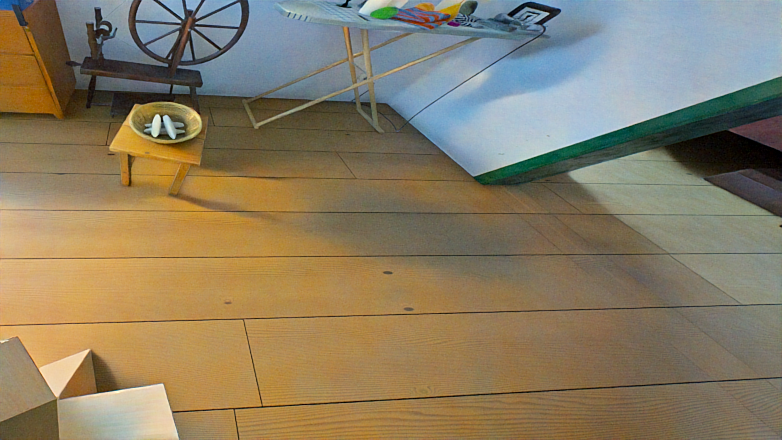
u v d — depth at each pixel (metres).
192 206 1.162
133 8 1.059
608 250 1.160
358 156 1.503
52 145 1.377
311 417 0.697
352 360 0.795
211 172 1.322
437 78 1.657
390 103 1.960
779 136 1.363
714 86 0.853
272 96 1.905
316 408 0.710
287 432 0.673
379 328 0.864
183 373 0.742
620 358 0.854
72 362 0.654
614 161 1.660
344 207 1.223
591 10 1.097
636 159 1.695
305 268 0.994
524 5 1.113
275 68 1.660
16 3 0.877
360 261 1.032
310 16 0.988
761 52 0.791
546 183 1.456
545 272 1.058
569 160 1.139
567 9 1.160
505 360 0.825
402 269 1.021
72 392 0.502
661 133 0.940
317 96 1.913
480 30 1.026
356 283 0.967
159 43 1.477
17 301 0.841
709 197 1.475
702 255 1.179
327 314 0.883
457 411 0.728
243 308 0.877
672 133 0.941
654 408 0.766
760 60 0.791
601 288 1.026
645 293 1.025
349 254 1.051
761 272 1.137
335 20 0.983
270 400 0.715
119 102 1.612
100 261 0.954
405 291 0.959
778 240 1.279
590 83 1.089
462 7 1.172
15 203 1.105
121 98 1.646
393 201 1.274
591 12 1.097
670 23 0.930
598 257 1.129
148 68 1.390
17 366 0.375
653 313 0.970
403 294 0.951
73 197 1.149
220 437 0.657
